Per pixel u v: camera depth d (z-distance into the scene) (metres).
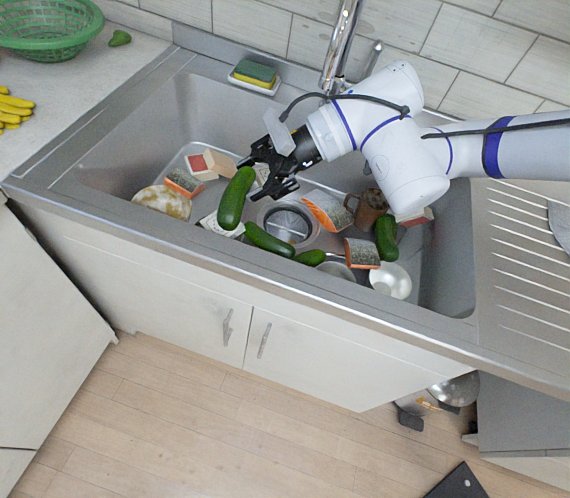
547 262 0.642
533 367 0.504
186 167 0.881
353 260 0.701
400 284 0.765
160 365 1.197
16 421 0.786
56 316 0.796
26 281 0.668
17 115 0.588
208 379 1.200
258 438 1.124
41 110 0.623
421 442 1.209
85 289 0.958
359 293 0.526
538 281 0.610
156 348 1.228
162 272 0.684
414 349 0.610
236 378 1.219
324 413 1.206
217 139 0.917
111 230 0.527
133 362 1.187
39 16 0.743
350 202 0.918
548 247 0.667
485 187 0.742
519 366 0.500
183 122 0.872
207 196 0.838
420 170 0.494
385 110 0.523
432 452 1.197
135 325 1.100
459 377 1.039
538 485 1.199
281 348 0.835
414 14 0.655
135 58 0.774
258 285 0.524
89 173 0.609
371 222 0.828
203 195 0.837
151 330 1.088
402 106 0.514
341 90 0.754
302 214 0.888
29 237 0.637
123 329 1.217
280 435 1.141
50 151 0.571
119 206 0.537
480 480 1.174
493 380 1.182
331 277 0.533
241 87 0.791
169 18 0.806
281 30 0.751
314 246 0.810
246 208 0.839
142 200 0.749
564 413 0.877
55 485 0.965
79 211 0.515
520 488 1.183
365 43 0.721
